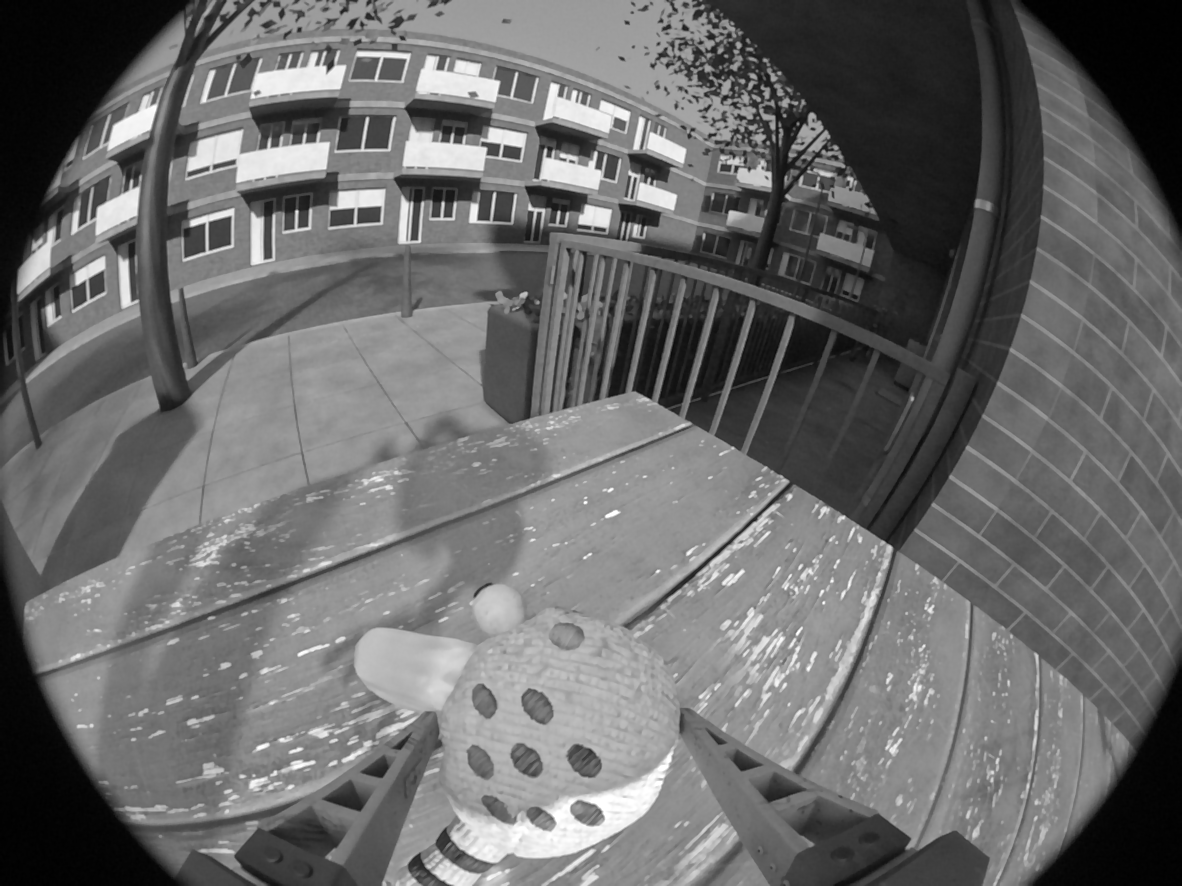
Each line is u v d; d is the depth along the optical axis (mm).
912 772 185
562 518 443
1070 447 289
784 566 426
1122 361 164
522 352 1769
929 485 615
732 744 82
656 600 363
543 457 540
